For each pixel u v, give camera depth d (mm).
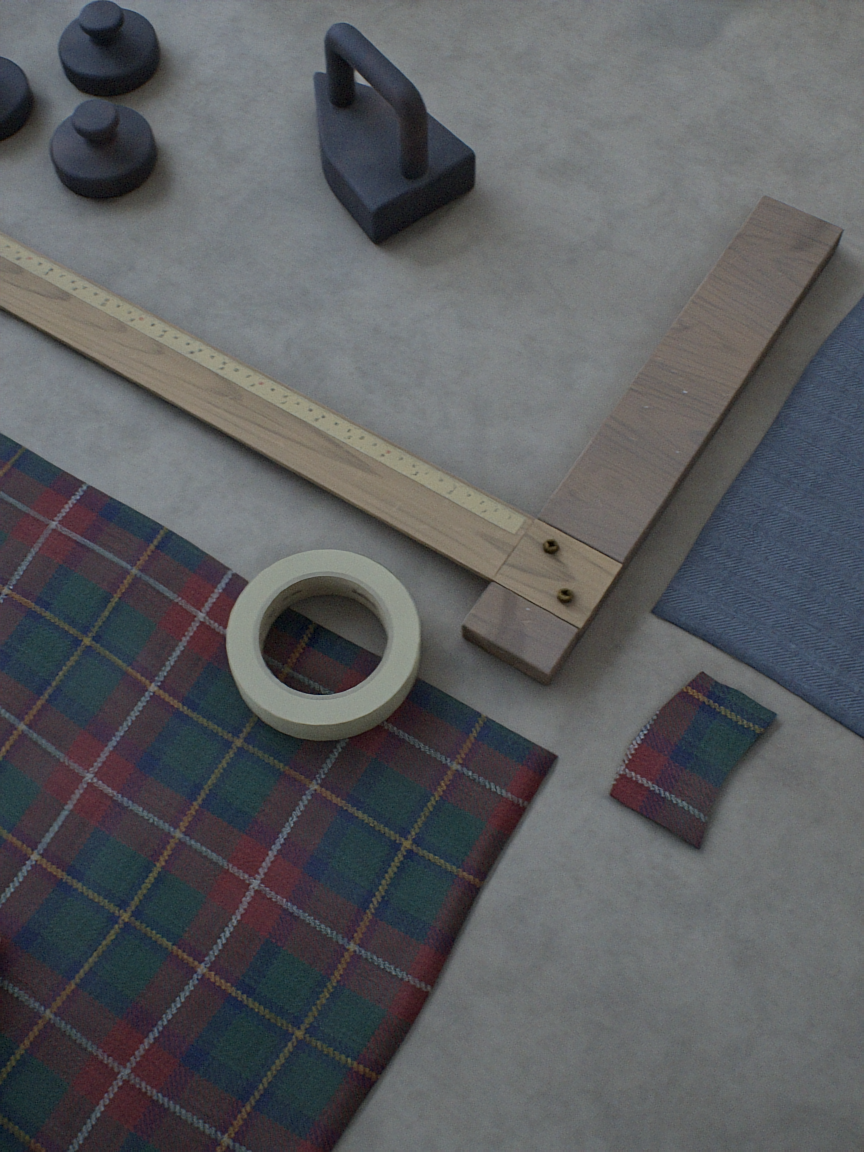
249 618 833
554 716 827
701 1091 728
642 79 1065
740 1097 727
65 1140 723
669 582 866
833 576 863
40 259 988
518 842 792
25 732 829
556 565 853
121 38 1064
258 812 803
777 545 874
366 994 754
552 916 772
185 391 928
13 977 763
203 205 1018
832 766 808
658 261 983
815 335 950
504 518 870
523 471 906
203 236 1004
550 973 758
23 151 1046
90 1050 744
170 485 908
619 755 815
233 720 829
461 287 977
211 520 895
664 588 864
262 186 1025
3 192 1028
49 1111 730
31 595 871
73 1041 746
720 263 958
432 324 963
